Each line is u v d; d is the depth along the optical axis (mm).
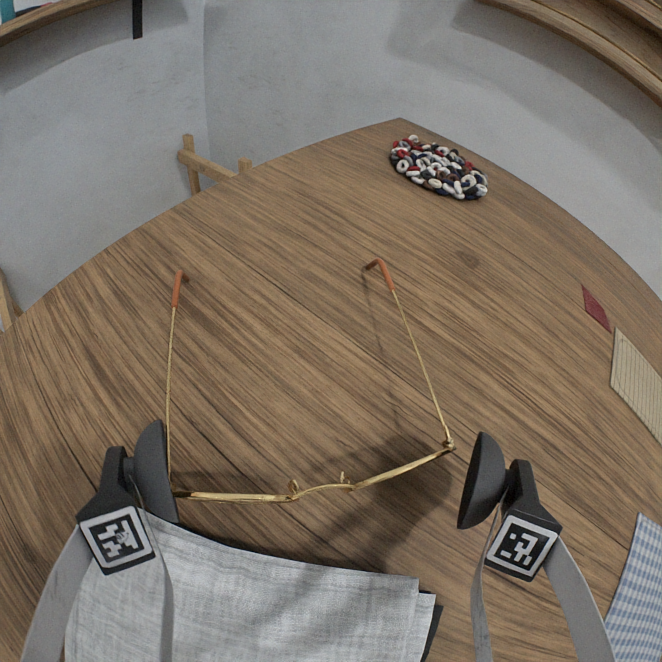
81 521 57
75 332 157
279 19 391
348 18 337
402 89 391
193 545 100
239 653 74
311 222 234
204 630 77
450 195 294
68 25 220
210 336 169
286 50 441
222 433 141
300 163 287
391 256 224
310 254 214
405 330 189
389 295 203
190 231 214
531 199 337
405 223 251
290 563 102
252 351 168
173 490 98
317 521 125
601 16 110
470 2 221
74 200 544
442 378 174
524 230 284
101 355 152
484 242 256
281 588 94
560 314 221
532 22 190
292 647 79
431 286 213
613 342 216
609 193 286
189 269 194
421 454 148
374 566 116
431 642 92
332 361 171
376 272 213
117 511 65
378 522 127
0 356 135
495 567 72
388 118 443
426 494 137
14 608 53
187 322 172
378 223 245
